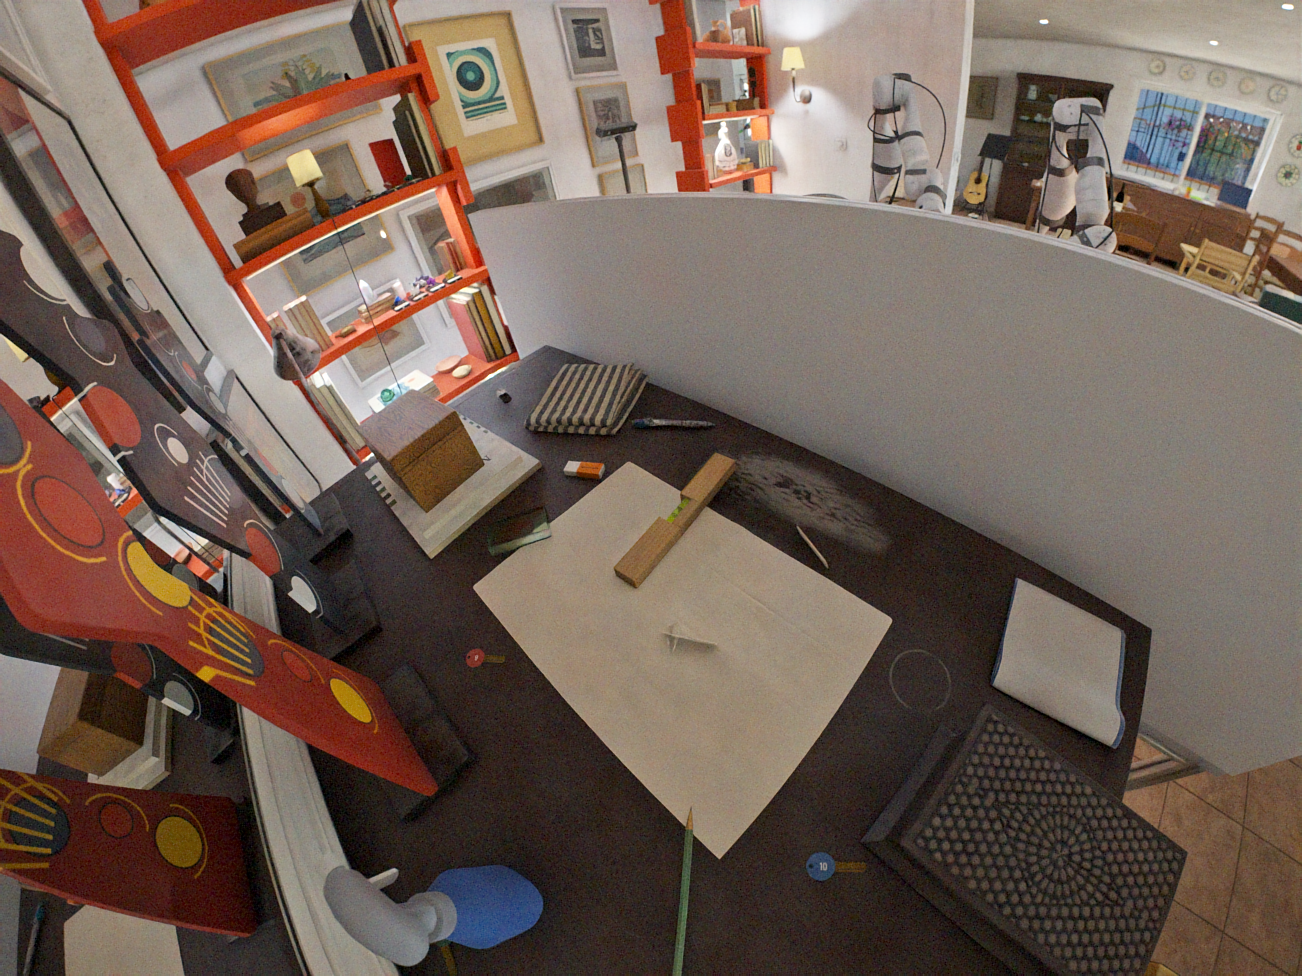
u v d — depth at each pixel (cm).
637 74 284.8
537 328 107.0
